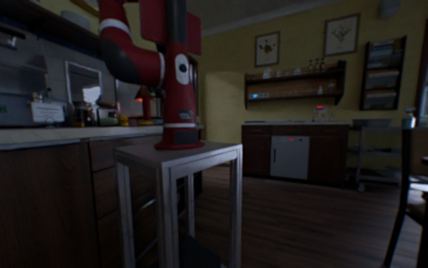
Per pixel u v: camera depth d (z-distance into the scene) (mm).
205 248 757
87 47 1141
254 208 1540
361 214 1421
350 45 2102
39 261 492
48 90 531
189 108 561
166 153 460
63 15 940
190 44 624
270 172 2263
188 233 902
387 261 899
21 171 450
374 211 1468
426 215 571
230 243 692
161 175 355
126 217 614
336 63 2170
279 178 2260
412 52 1889
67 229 559
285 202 1650
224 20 2583
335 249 1033
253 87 2644
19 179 447
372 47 1942
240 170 653
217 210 1511
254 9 2340
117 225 746
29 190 467
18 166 445
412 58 1894
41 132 467
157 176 370
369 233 1178
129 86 1531
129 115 1541
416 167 782
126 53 494
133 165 468
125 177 595
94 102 1227
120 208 589
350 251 1016
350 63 2128
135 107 1607
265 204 1613
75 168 576
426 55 1838
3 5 734
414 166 786
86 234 618
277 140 2160
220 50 2823
